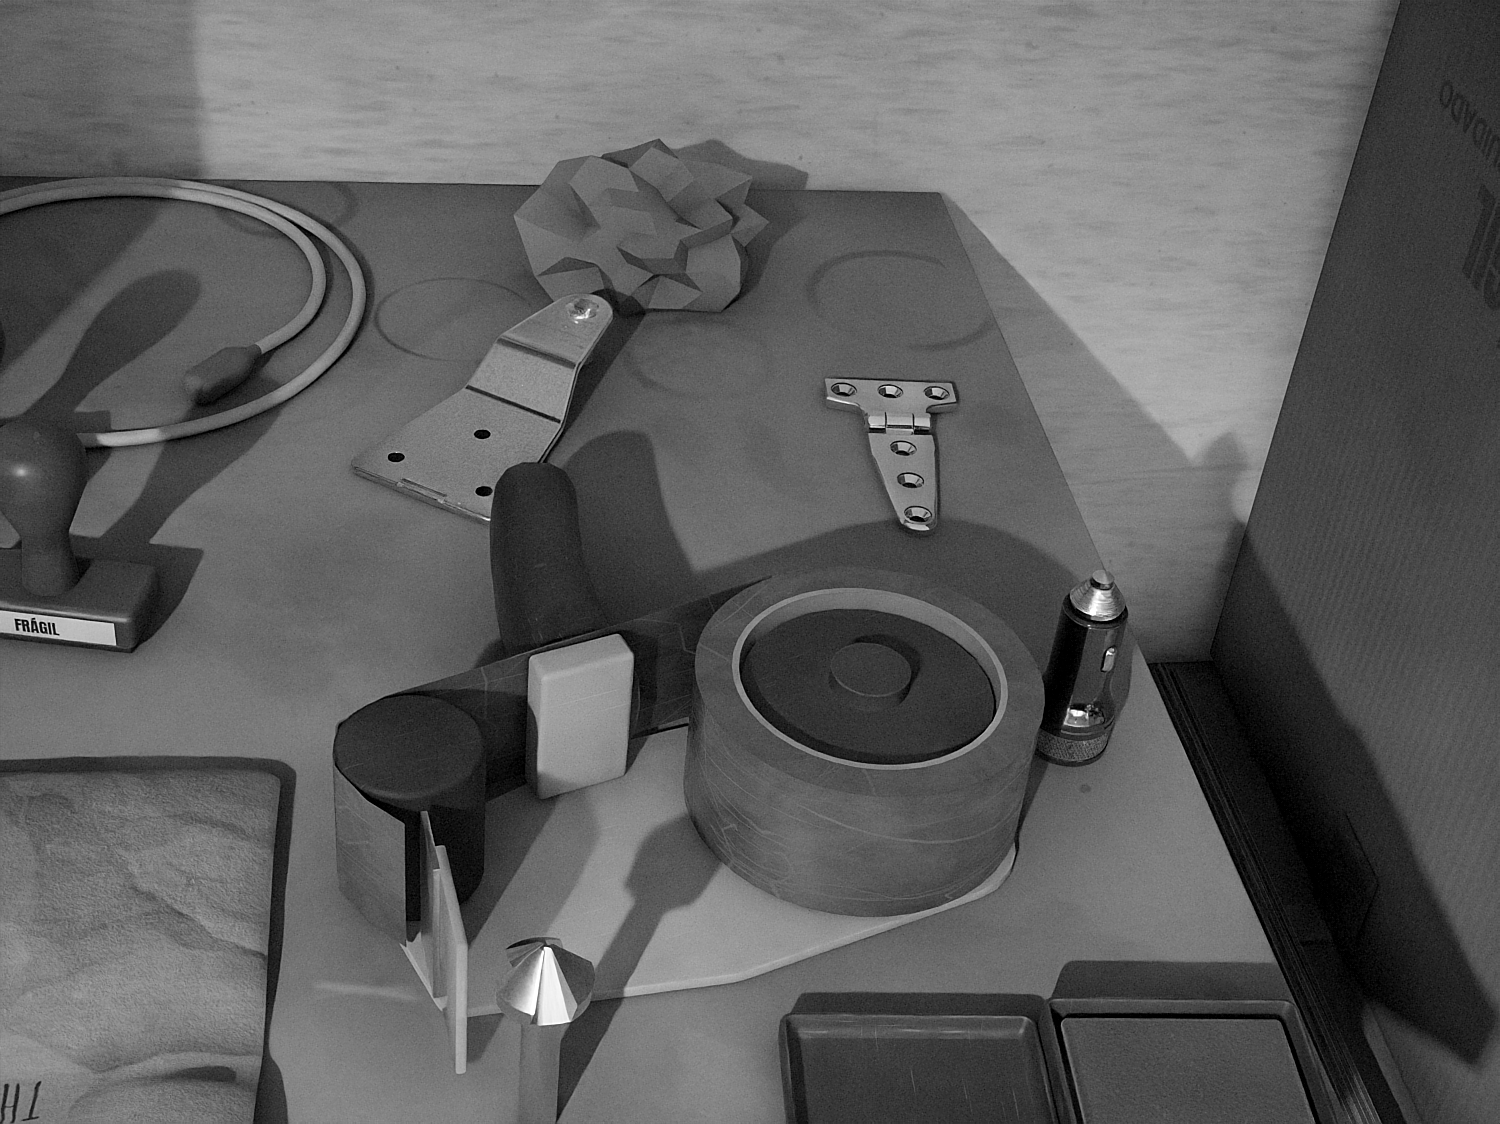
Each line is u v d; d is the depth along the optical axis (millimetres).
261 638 685
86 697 655
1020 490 794
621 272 860
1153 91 980
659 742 657
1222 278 1050
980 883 618
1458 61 885
